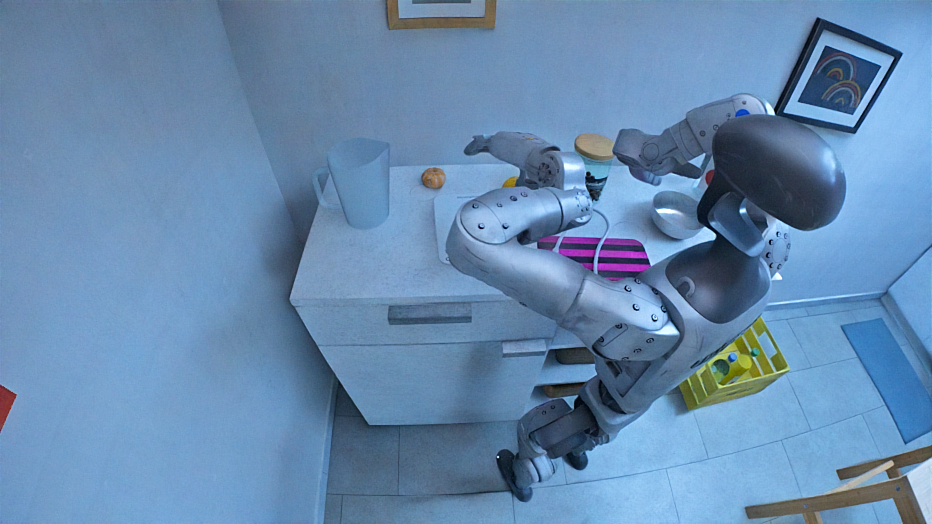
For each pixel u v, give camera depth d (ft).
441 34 2.406
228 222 2.432
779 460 4.061
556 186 1.509
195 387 1.946
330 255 2.523
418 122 2.928
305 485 3.399
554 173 1.496
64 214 1.093
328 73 2.540
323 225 2.717
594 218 2.848
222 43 2.164
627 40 2.470
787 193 0.872
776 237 1.424
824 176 0.815
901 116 2.805
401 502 3.867
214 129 2.199
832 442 4.135
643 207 2.966
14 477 0.740
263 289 2.959
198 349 2.020
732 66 2.588
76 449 1.044
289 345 3.424
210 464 1.968
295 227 3.674
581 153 2.622
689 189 3.176
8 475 0.719
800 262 4.740
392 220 2.766
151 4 1.427
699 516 3.703
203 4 1.871
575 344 3.101
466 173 3.171
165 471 1.558
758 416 4.503
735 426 4.432
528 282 1.212
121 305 1.417
